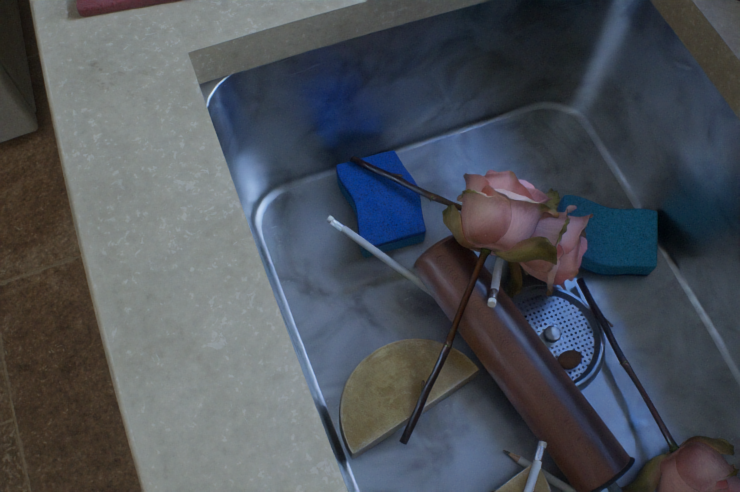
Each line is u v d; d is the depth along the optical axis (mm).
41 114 1560
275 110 602
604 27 648
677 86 593
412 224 663
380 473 591
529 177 719
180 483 370
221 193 447
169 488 369
